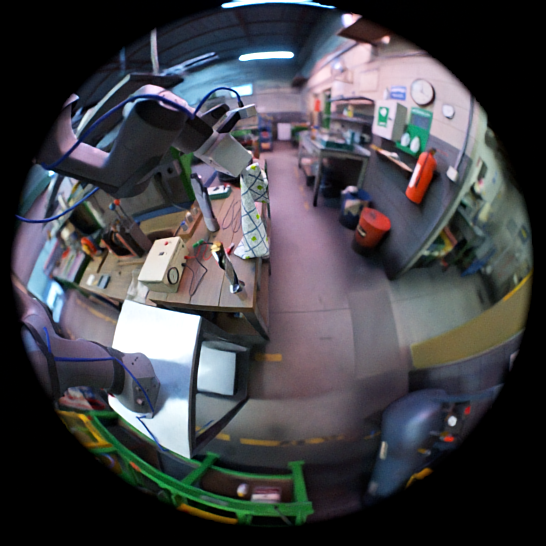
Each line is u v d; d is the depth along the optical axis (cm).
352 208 154.2
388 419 37.5
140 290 51.5
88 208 61.8
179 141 18.0
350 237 170.7
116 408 14.5
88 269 61.1
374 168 132.3
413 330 98.2
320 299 129.5
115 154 8.9
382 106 62.3
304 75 241.7
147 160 12.8
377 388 76.5
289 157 358.7
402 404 40.1
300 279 142.4
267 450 54.8
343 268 146.3
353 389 81.1
